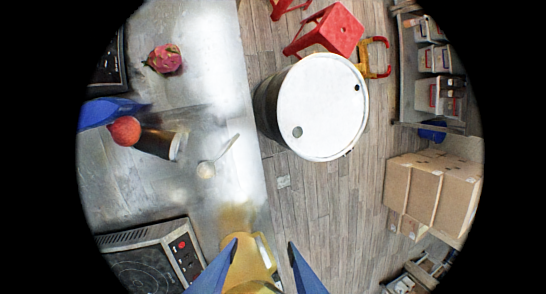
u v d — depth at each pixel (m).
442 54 1.353
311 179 1.736
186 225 0.567
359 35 1.035
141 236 0.509
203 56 0.508
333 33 0.978
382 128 1.885
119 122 0.369
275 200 1.659
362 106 0.847
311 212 1.843
